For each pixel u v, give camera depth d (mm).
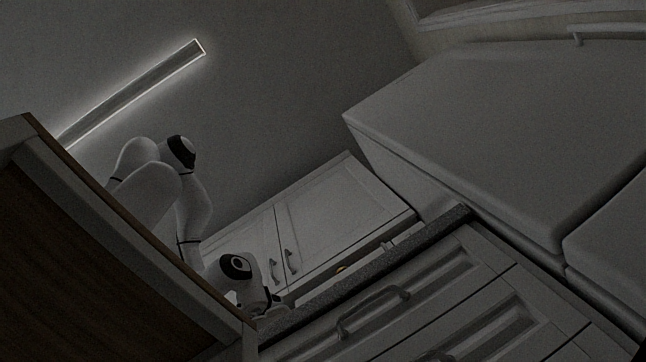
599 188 420
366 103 1346
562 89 669
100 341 380
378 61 1952
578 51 761
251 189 2023
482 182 575
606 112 532
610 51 676
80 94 1690
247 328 402
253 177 2005
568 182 463
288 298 1198
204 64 1776
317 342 579
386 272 625
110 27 1631
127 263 330
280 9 1771
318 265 1186
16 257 331
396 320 525
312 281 1153
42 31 1563
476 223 617
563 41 852
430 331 475
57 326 363
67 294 355
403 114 1036
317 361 541
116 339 383
